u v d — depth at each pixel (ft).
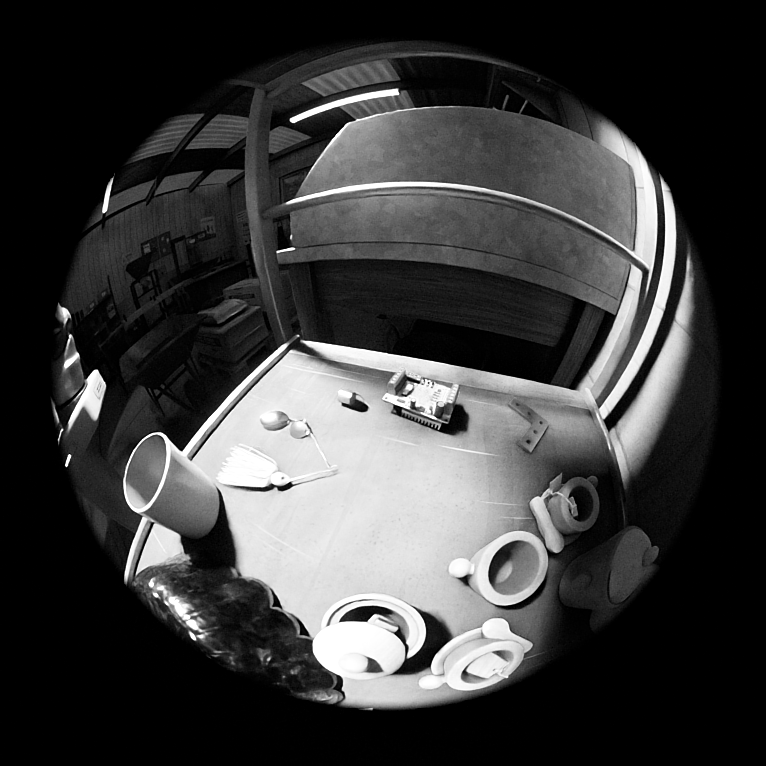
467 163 0.611
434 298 1.286
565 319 1.027
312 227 1.059
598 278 0.681
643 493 0.277
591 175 0.311
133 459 0.234
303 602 0.254
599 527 0.287
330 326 1.813
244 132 3.136
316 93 2.075
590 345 0.979
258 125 0.304
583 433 0.605
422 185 0.492
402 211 0.889
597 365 0.952
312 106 2.781
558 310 1.017
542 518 0.363
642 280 0.319
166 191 3.745
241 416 0.721
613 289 0.656
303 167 7.779
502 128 0.381
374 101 3.240
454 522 0.445
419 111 0.436
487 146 0.501
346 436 0.677
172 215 5.497
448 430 0.691
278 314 1.012
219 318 3.631
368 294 1.407
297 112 2.953
